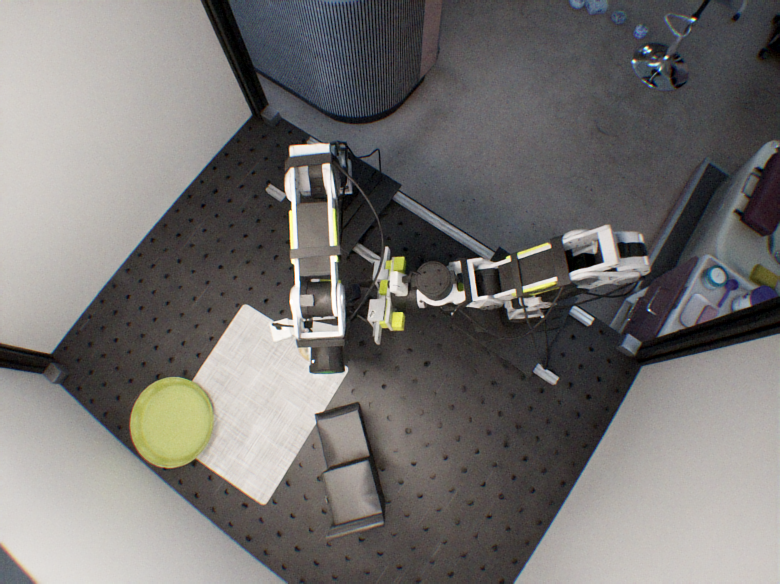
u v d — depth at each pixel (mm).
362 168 1180
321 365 762
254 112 1243
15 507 588
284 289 1136
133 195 1054
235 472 1025
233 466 1029
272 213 1189
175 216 1189
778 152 1581
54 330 1063
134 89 880
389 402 1066
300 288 715
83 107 802
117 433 1047
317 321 782
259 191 1205
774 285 1513
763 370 642
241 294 1134
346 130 2278
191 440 1037
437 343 1101
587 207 2166
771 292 1294
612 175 2210
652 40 2436
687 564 543
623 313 1950
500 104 2315
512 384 1075
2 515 554
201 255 1161
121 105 876
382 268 911
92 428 997
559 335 1104
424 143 2256
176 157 1107
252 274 1147
